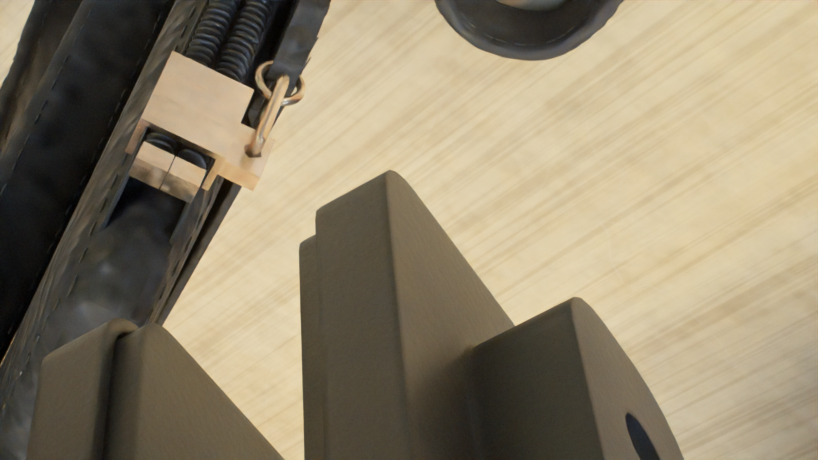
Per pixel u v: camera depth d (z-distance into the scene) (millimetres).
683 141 270
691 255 287
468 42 266
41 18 251
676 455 112
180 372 117
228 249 311
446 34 266
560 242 292
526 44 252
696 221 282
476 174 285
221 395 121
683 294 294
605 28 258
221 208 162
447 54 268
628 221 285
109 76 199
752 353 301
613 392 104
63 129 192
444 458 94
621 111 269
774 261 284
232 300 320
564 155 278
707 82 261
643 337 304
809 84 258
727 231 282
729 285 290
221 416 119
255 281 315
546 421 99
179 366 117
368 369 97
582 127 273
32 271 182
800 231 279
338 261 106
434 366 100
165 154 139
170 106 141
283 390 336
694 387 310
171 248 141
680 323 299
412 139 282
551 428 98
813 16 249
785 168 270
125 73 201
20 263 181
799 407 308
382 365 96
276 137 289
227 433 119
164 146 140
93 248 141
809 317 292
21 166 186
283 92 145
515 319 307
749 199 276
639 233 286
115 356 114
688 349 303
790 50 254
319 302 104
